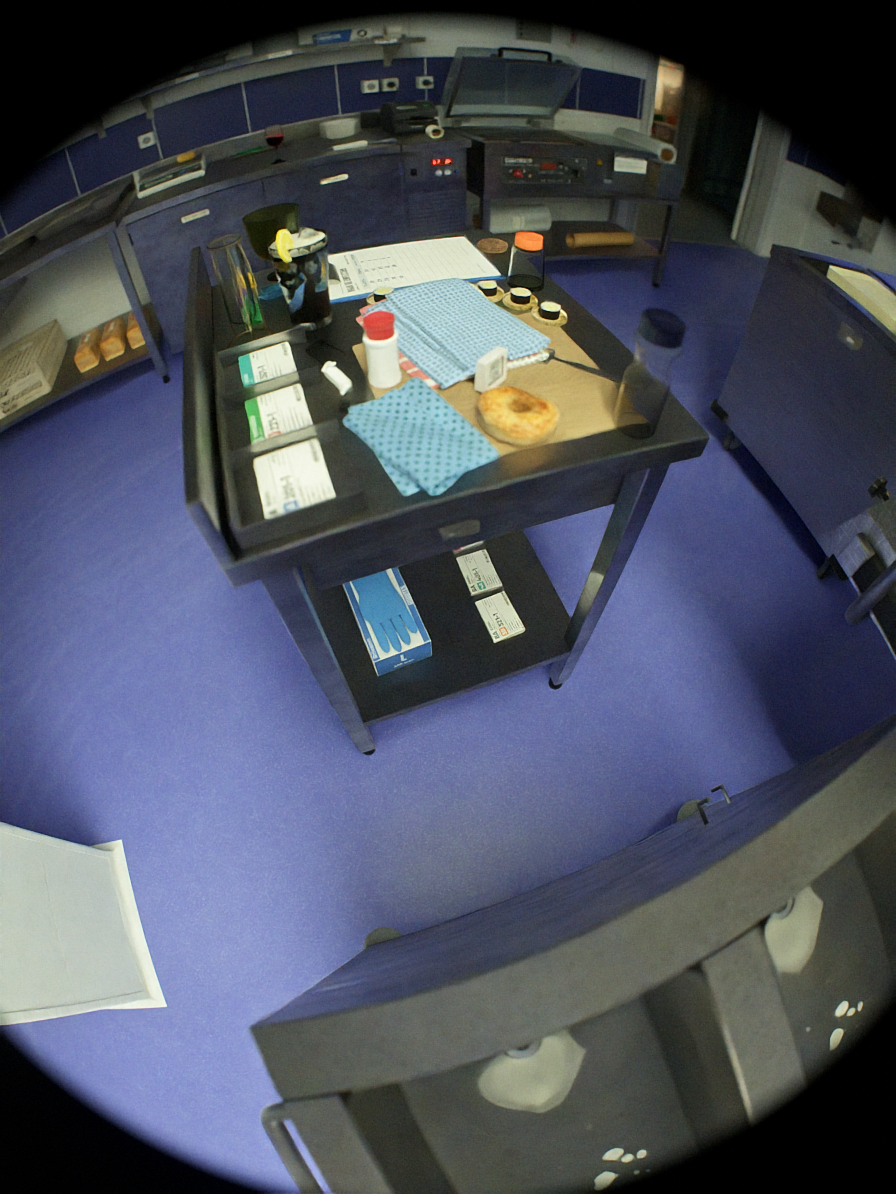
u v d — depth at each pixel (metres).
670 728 1.327
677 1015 0.382
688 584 1.538
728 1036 0.287
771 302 1.202
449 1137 0.391
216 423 0.602
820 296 1.007
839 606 1.487
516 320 0.670
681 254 2.832
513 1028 0.313
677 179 1.864
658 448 0.587
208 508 0.447
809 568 1.562
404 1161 0.295
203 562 1.618
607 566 0.878
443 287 0.716
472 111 1.858
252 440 0.586
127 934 1.036
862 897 0.489
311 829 1.231
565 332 0.704
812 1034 0.401
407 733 1.348
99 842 1.187
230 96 1.423
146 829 1.215
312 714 1.376
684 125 3.201
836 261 1.095
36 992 0.598
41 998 0.600
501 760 1.308
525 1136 0.387
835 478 1.253
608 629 1.473
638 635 1.461
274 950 1.077
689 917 0.346
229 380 0.669
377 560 0.719
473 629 1.203
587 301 2.364
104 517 1.740
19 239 1.492
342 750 1.329
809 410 1.257
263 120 1.615
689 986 0.348
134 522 1.717
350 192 1.637
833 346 1.054
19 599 1.580
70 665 1.449
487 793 1.269
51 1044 0.844
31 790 1.245
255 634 1.491
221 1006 0.991
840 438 1.176
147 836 1.206
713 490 1.724
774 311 1.209
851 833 0.361
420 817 1.244
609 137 1.879
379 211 1.756
